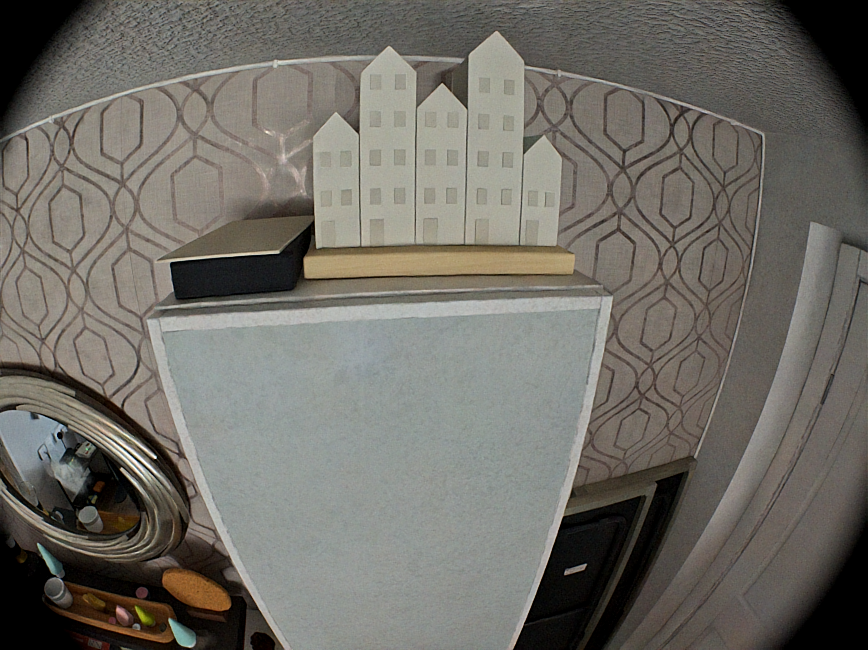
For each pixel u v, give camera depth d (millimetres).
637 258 688
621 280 698
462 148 366
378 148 357
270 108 503
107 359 585
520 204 392
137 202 508
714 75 380
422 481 395
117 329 571
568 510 817
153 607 671
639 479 879
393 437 369
